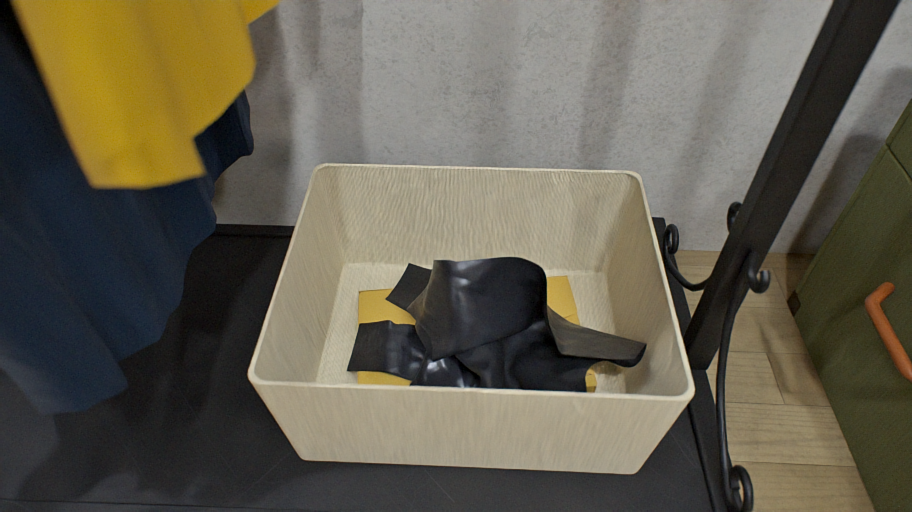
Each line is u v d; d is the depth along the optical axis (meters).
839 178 0.920
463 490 0.638
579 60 0.803
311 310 0.707
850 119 0.848
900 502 0.701
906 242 0.701
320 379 0.722
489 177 0.738
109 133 0.272
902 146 0.713
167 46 0.325
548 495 0.634
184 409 0.703
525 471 0.651
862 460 0.769
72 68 0.256
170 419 0.695
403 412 0.559
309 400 0.550
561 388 0.618
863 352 0.772
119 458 0.664
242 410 0.702
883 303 0.737
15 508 0.624
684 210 0.979
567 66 0.810
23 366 0.419
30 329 0.402
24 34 0.408
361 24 0.781
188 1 0.333
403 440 0.606
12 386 0.726
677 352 0.561
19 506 0.625
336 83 0.844
